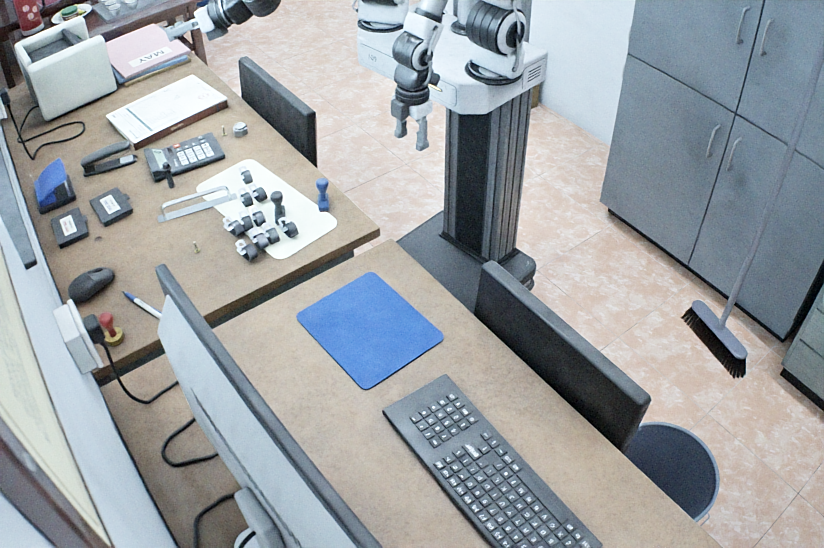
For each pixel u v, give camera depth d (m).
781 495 1.778
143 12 3.151
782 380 2.080
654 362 2.158
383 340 1.270
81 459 0.513
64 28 1.932
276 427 0.657
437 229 2.253
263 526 0.748
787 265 1.986
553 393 1.185
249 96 1.879
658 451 1.733
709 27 1.861
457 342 1.271
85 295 1.326
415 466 1.086
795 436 1.921
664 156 2.248
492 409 1.164
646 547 0.968
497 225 2.003
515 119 1.780
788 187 1.868
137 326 1.299
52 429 0.343
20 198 1.476
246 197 1.531
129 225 1.517
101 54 1.861
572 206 2.722
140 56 2.062
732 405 2.022
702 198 2.183
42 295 0.935
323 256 1.441
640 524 0.998
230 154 1.708
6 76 3.447
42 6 3.403
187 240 1.478
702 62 1.943
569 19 2.877
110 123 1.838
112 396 1.177
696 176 2.165
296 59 3.638
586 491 1.045
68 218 1.518
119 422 1.137
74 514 0.278
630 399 1.046
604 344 2.217
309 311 1.322
